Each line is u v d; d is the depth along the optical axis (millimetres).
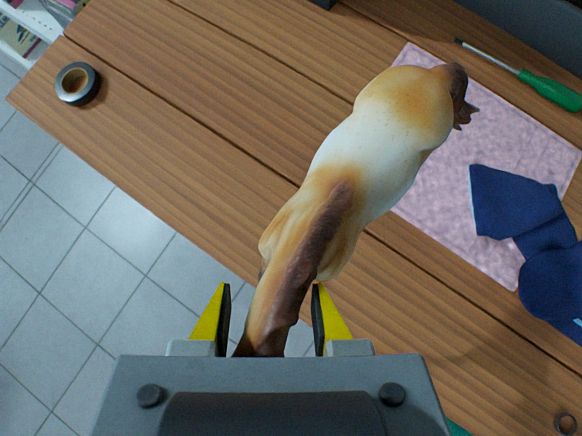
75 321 1322
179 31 541
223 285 151
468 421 427
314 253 149
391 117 183
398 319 454
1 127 1486
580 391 429
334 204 166
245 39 535
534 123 495
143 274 1352
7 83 1527
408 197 479
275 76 521
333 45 529
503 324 459
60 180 1430
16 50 1324
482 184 463
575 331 440
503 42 526
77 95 504
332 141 194
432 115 183
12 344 1308
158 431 62
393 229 476
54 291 1345
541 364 437
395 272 465
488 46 525
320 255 154
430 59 517
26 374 1285
